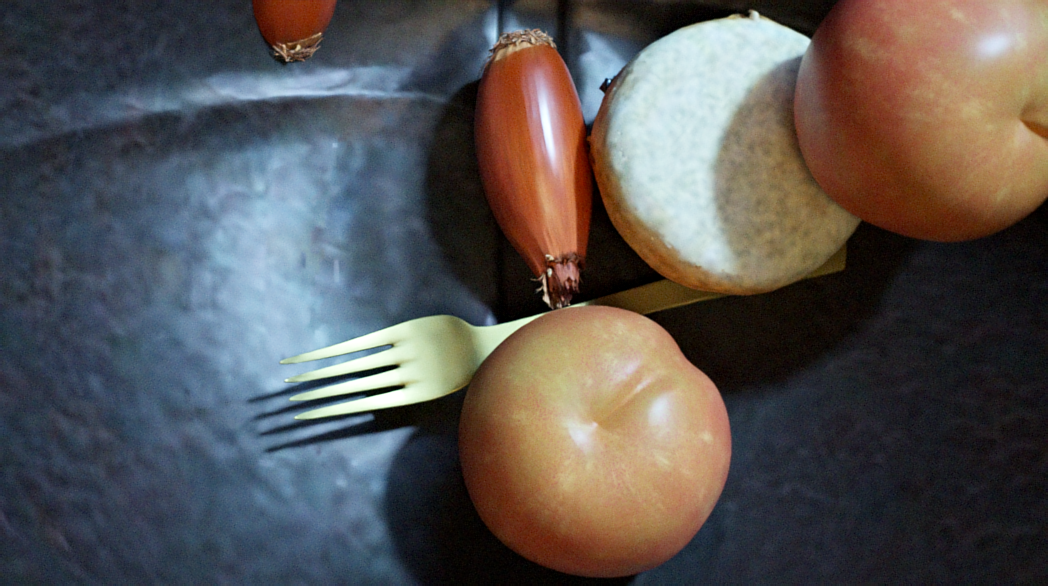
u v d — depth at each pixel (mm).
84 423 540
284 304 597
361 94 616
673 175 553
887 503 552
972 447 547
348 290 603
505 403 521
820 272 593
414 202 611
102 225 572
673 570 563
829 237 560
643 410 511
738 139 560
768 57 568
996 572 516
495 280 601
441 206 609
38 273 550
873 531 549
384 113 617
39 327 543
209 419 570
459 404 593
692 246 550
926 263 581
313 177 611
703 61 563
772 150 562
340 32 615
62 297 554
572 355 519
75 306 556
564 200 570
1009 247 564
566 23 623
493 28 622
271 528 558
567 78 585
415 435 589
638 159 552
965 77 491
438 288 602
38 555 496
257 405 580
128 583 514
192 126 596
